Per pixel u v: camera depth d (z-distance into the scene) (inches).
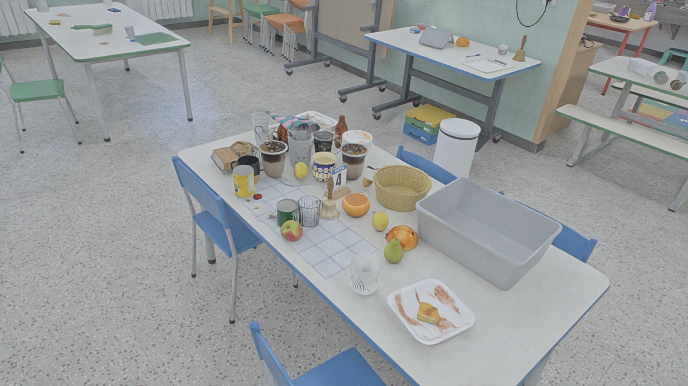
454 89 140.79
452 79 155.38
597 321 84.48
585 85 199.32
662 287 93.36
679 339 82.08
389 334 47.94
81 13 151.20
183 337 75.79
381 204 67.86
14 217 99.23
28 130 132.93
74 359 71.09
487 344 47.64
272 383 52.72
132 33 126.65
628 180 130.20
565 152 142.78
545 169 132.62
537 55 130.15
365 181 70.95
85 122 139.51
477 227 64.59
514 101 140.44
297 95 168.69
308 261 56.58
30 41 194.72
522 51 125.36
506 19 133.63
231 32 215.11
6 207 102.00
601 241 105.17
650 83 123.42
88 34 131.71
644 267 98.33
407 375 44.15
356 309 50.55
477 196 64.90
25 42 193.72
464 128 112.20
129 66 183.54
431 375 44.11
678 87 117.34
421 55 125.51
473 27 142.72
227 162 71.52
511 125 144.00
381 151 82.35
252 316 80.41
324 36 180.03
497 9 134.72
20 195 106.09
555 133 154.46
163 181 114.79
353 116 155.85
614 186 126.83
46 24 137.67
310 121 79.06
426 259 58.32
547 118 135.00
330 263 56.52
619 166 137.10
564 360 76.68
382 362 74.13
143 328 76.81
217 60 196.66
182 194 110.52
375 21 158.05
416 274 55.87
